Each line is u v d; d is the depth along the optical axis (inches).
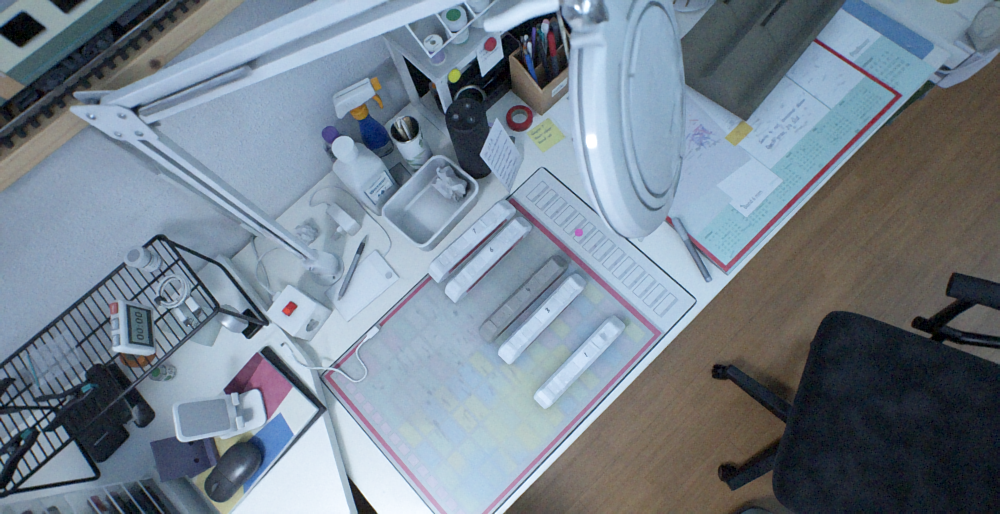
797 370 60.01
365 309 37.06
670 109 16.81
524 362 34.77
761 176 36.29
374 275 37.33
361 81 33.17
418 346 35.77
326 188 39.96
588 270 36.00
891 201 64.14
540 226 37.20
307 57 14.38
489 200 38.34
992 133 65.16
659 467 58.74
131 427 34.95
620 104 13.74
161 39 18.55
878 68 37.67
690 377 60.99
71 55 17.26
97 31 17.14
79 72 18.06
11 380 29.40
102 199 28.28
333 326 36.96
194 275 30.37
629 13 13.85
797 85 37.85
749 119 37.52
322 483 32.75
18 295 28.93
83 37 16.95
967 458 39.25
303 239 37.81
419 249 37.86
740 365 60.79
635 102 14.22
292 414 33.15
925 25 38.08
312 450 33.36
